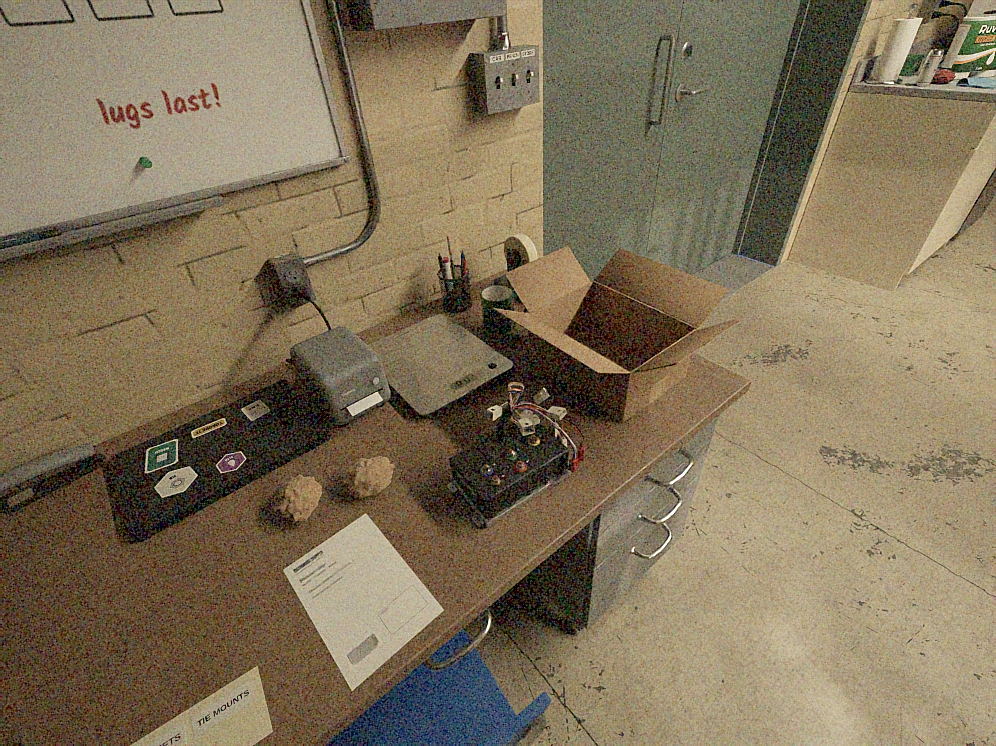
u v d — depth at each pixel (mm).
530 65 1126
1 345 808
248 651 631
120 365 929
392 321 1236
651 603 1375
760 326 2389
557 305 1041
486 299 1106
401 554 725
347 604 670
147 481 838
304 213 1010
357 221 1091
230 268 970
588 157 1833
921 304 2453
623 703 1193
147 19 725
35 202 741
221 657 628
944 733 1119
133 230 845
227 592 695
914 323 2333
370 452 888
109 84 732
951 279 2619
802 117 2420
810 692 1191
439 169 1160
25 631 671
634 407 906
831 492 1626
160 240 876
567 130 1706
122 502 833
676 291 975
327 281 1113
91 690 608
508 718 793
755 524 1549
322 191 1012
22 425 878
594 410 940
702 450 1095
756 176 2693
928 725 1131
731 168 2529
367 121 1004
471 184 1237
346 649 625
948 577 1389
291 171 936
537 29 1152
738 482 1678
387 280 1212
